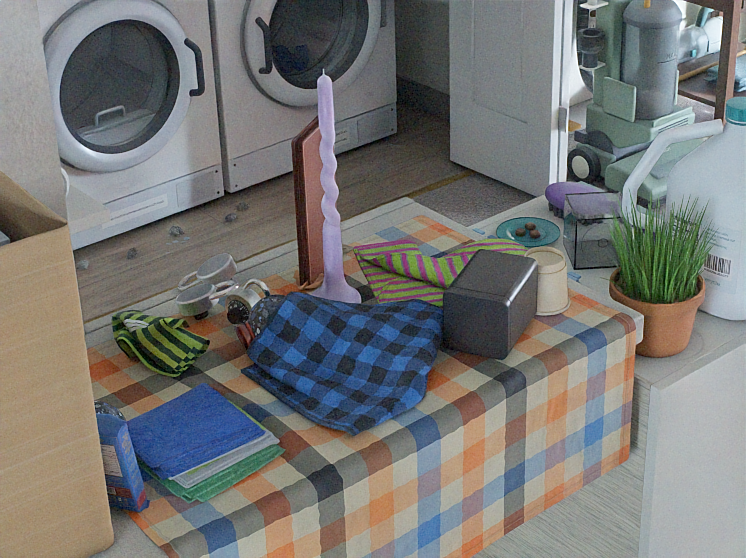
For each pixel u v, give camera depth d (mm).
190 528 1380
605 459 1747
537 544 2039
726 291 1851
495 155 4078
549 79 3820
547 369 1612
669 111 4025
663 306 1748
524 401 1603
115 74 4028
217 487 1430
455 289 1607
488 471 1606
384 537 1528
